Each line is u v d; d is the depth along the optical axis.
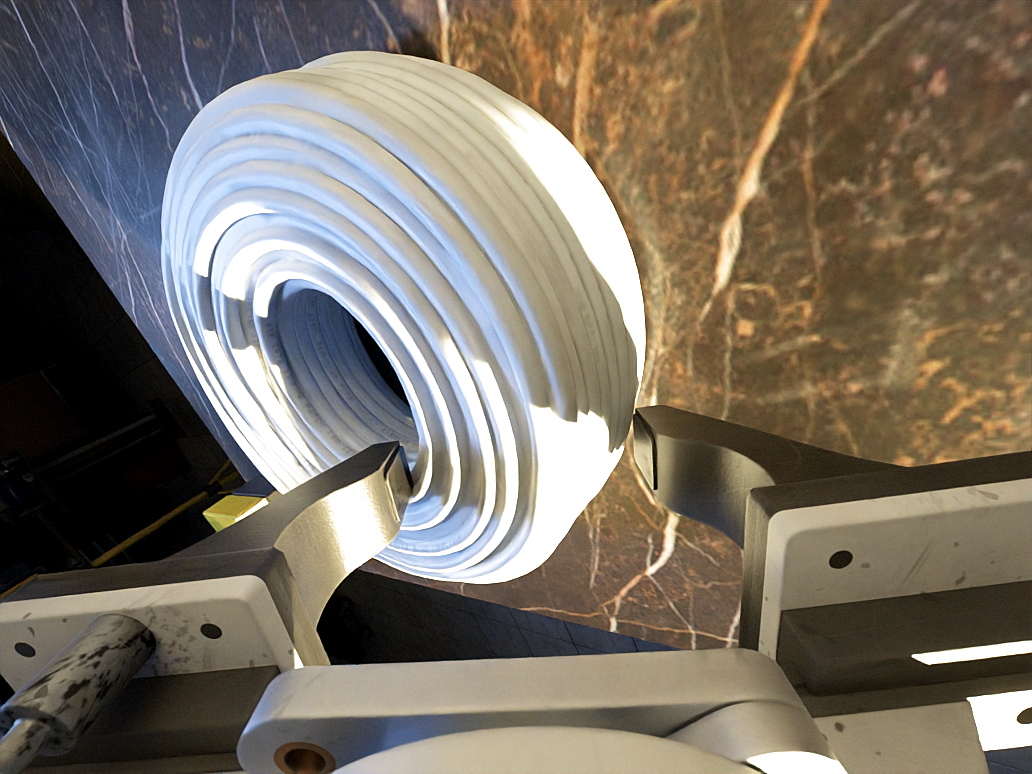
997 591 0.054
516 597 0.245
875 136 0.084
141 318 0.337
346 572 0.108
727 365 0.121
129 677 0.056
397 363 0.106
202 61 0.168
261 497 0.295
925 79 0.077
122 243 0.288
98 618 0.058
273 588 0.063
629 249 0.110
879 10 0.076
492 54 0.113
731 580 0.158
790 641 0.056
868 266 0.094
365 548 0.111
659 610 0.187
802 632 0.054
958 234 0.084
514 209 0.088
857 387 0.107
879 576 0.055
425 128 0.084
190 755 0.056
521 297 0.082
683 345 0.124
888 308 0.096
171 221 0.132
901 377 0.101
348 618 3.413
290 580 0.067
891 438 0.108
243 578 0.060
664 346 0.128
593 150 0.112
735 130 0.095
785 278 0.103
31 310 3.952
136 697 0.059
